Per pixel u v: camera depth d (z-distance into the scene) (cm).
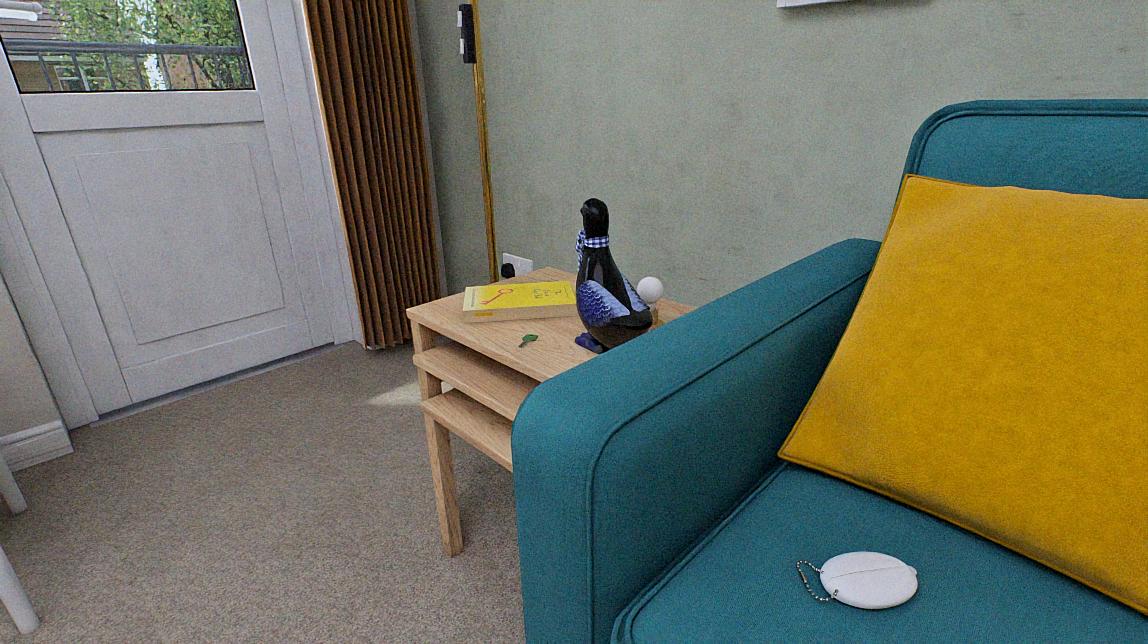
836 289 80.6
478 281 207.8
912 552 54.3
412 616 101.4
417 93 181.3
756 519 60.2
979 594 50.1
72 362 158.3
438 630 98.6
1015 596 50.3
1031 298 54.2
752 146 119.0
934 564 53.0
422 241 200.2
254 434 157.5
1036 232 57.0
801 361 73.0
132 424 163.9
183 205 169.2
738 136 120.5
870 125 102.2
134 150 158.0
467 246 206.4
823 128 108.0
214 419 165.4
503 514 125.3
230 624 100.7
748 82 115.7
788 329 70.3
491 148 180.6
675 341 61.8
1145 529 45.8
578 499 49.7
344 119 169.0
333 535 120.6
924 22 92.3
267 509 128.7
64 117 145.6
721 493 63.7
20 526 125.4
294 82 179.7
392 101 179.3
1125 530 46.2
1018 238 57.5
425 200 196.0
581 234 86.5
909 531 56.7
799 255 118.5
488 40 167.2
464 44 127.9
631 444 50.5
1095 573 47.9
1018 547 52.7
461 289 217.9
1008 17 84.9
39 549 118.8
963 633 46.3
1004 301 55.3
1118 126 62.4
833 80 104.4
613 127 143.5
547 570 55.1
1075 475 48.2
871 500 61.2
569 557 52.4
